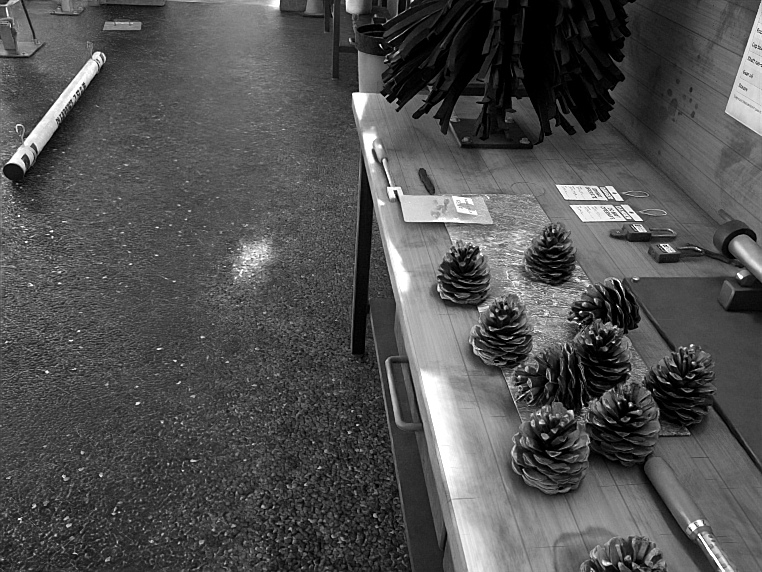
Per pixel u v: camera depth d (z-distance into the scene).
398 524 1.871
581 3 1.428
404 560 1.780
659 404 0.926
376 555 1.787
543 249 1.179
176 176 3.610
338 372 2.381
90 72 4.737
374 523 1.870
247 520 1.854
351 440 2.119
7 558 1.720
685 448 0.892
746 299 1.138
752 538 0.780
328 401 2.258
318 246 3.090
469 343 1.051
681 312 1.137
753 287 1.134
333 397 2.275
